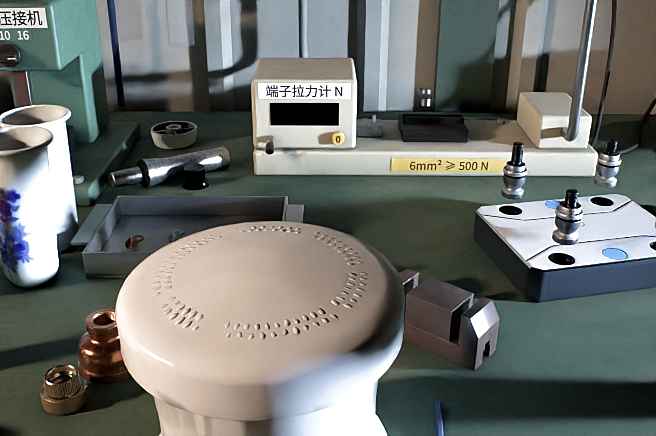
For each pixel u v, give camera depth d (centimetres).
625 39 104.6
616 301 59.2
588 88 107.8
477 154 82.0
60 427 45.4
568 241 57.6
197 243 39.1
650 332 55.1
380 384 49.6
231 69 106.4
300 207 69.5
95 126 87.4
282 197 71.8
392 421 46.2
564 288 58.9
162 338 32.1
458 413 46.9
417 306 52.4
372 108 107.6
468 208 75.4
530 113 85.0
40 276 60.0
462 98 106.4
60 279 62.0
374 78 105.7
